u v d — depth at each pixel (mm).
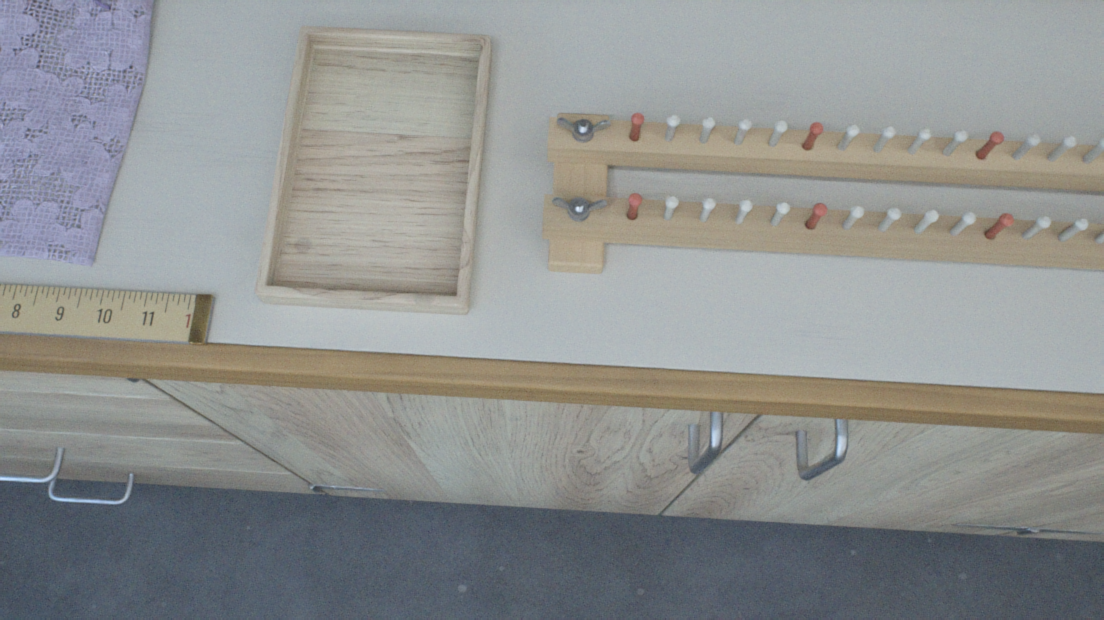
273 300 526
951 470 837
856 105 579
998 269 542
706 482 982
